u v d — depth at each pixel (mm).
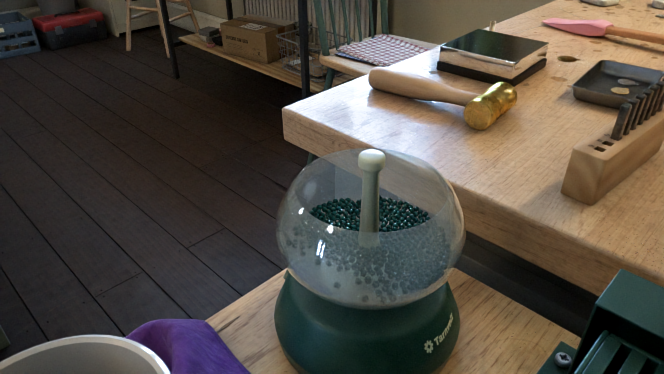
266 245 1581
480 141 461
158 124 2324
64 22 3243
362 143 462
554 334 335
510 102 491
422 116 507
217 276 1465
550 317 448
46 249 1576
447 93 509
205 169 1978
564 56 652
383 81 546
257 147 2125
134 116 2401
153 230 1652
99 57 3140
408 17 2235
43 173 1966
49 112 2449
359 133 477
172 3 3660
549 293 449
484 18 1979
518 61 556
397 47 1750
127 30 3173
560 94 550
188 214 1724
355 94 557
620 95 541
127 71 2922
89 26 3360
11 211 1752
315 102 540
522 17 819
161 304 1374
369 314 286
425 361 289
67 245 1592
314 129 503
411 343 283
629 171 403
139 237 1622
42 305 1376
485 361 318
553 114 508
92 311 1355
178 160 2040
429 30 2183
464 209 404
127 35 3188
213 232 1639
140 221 1694
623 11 844
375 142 462
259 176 1929
